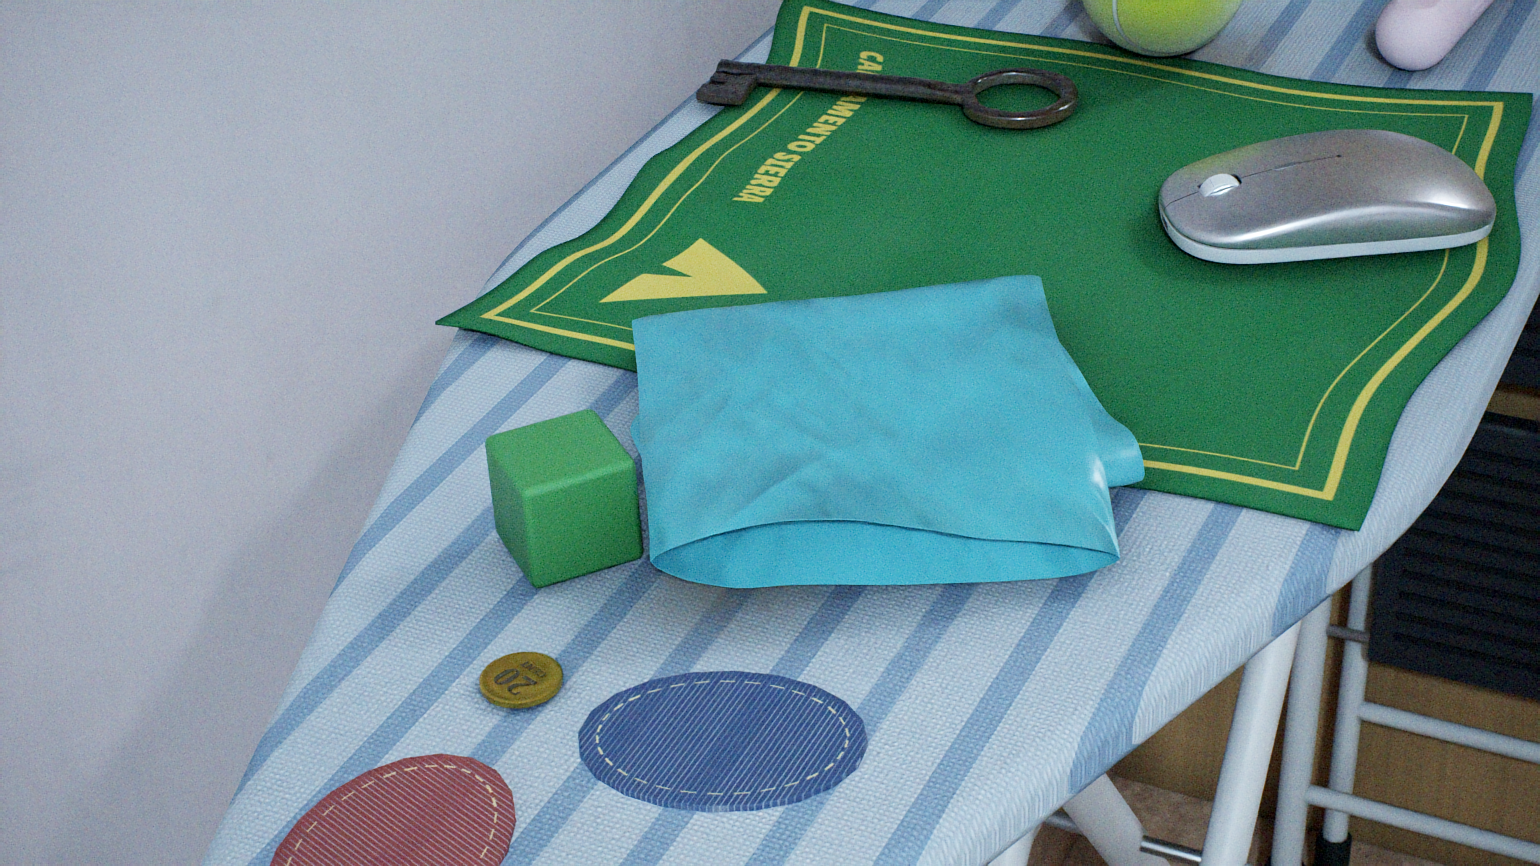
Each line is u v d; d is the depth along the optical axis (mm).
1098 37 1007
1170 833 1876
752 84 970
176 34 753
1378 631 1666
